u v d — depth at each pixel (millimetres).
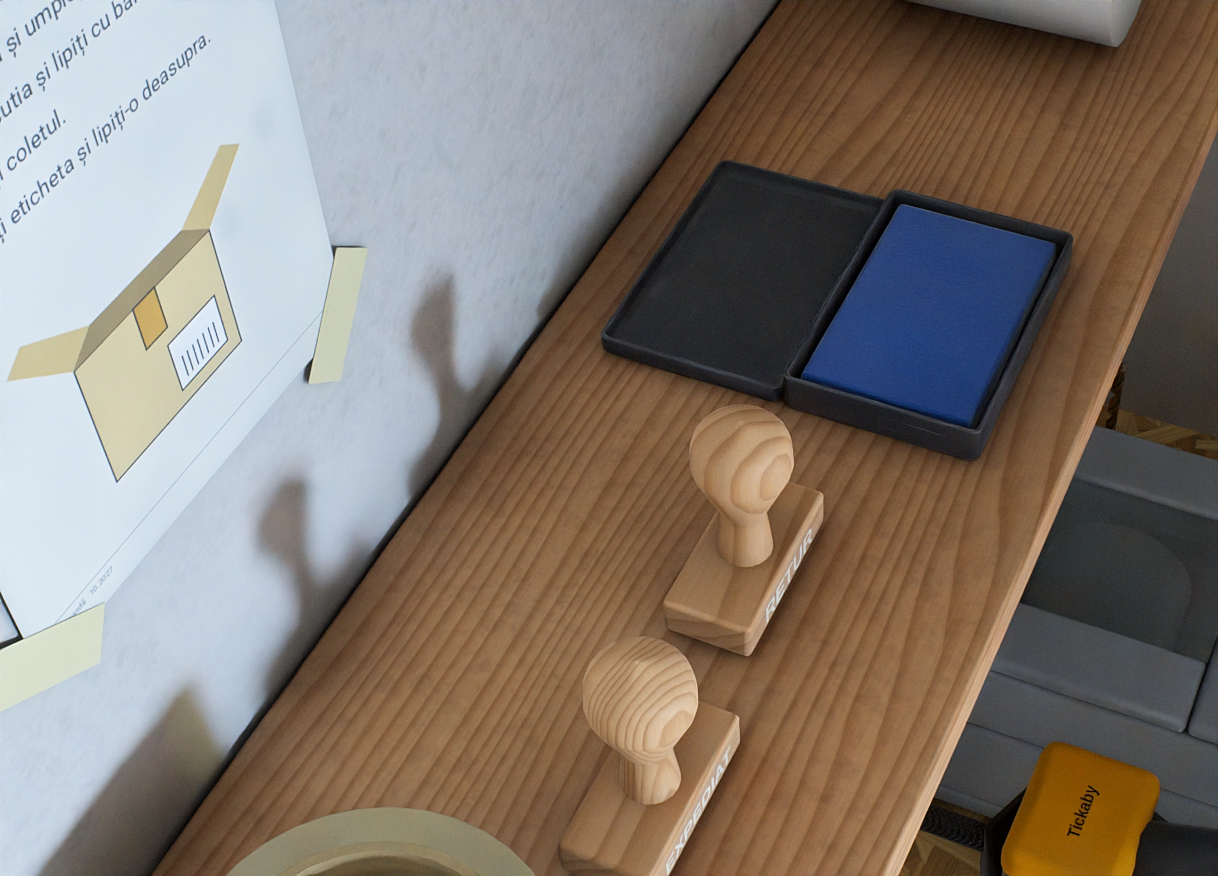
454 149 593
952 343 647
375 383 590
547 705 573
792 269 695
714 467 543
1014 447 630
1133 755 993
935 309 659
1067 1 741
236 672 562
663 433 647
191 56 452
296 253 522
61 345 438
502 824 545
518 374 673
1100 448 1087
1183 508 1053
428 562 616
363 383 583
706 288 692
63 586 466
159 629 516
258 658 572
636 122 720
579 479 636
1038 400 644
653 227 722
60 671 474
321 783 560
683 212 727
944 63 780
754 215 718
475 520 627
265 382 526
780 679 573
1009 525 607
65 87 413
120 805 523
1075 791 778
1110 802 773
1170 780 993
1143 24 789
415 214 582
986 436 626
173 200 462
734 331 675
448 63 573
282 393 540
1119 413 1328
